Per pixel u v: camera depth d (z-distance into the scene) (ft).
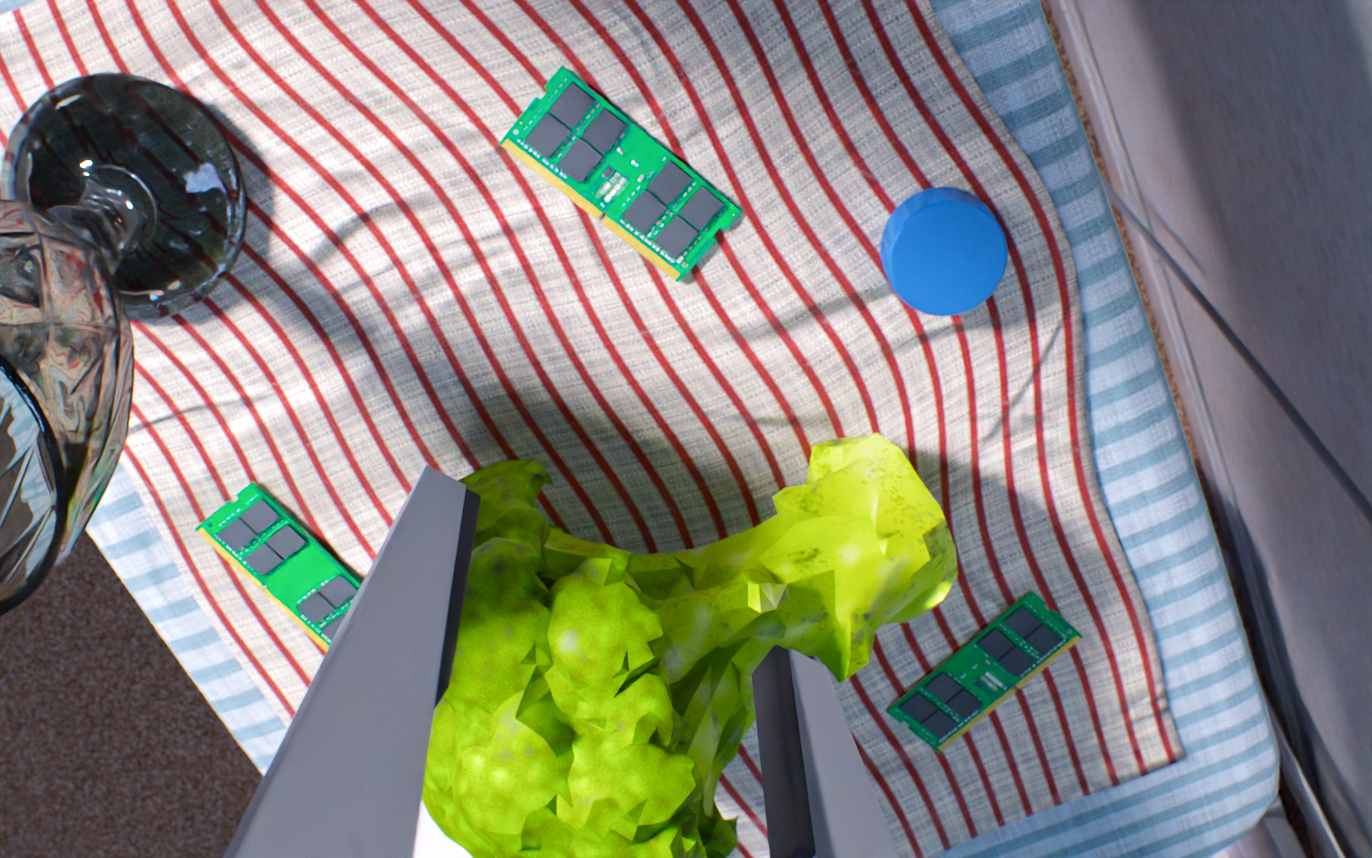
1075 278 1.593
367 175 1.518
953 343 1.624
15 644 5.225
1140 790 1.919
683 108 1.501
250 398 1.625
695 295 1.590
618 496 1.694
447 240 1.547
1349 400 2.880
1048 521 1.725
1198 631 1.809
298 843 0.332
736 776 1.877
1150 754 1.887
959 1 1.464
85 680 5.301
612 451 1.668
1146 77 3.608
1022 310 1.607
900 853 1.943
